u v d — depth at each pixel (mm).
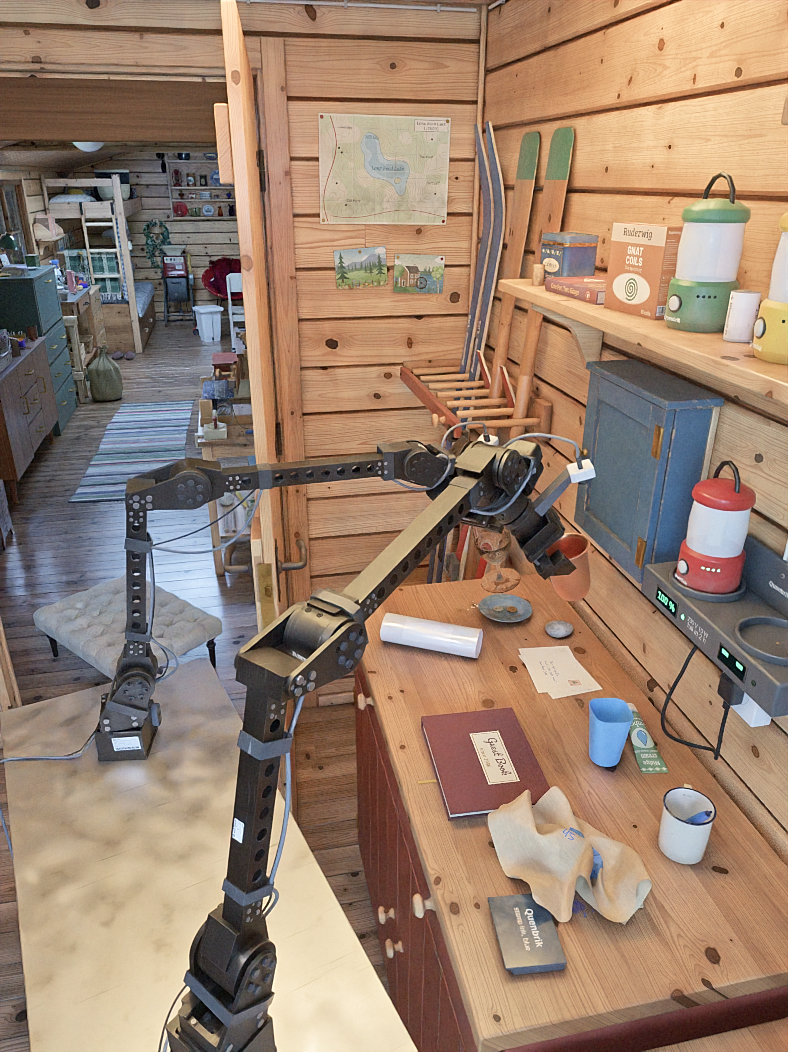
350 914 1982
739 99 1065
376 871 1767
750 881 1054
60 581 3608
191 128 1988
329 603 880
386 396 2342
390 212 2124
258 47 1893
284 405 2275
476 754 1247
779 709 916
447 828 1139
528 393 1802
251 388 1321
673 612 1111
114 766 1404
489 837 1123
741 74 1057
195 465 1257
